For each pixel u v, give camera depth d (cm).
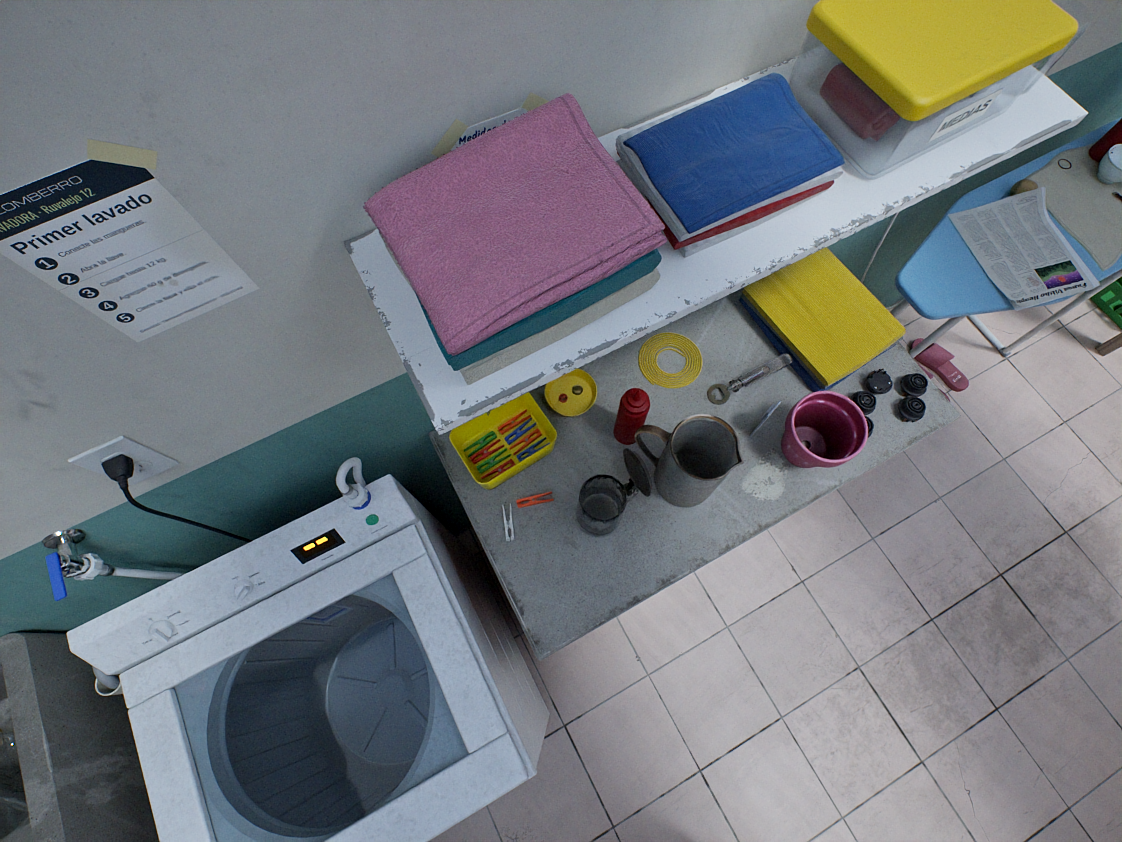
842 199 67.0
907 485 201.6
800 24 71.1
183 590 93.6
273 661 118.7
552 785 168.9
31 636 103.8
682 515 111.4
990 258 131.5
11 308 52.4
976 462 204.7
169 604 93.1
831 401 109.2
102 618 92.0
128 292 56.8
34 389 61.1
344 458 109.4
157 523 96.2
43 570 91.3
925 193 67.8
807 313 119.5
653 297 62.2
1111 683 179.3
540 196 55.2
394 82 52.1
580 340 60.3
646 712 175.9
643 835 164.6
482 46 53.3
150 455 79.2
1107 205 137.4
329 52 47.2
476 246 53.9
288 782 113.2
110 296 56.2
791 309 120.1
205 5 40.6
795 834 164.8
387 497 99.8
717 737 173.5
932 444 207.0
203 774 92.9
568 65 59.6
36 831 91.9
